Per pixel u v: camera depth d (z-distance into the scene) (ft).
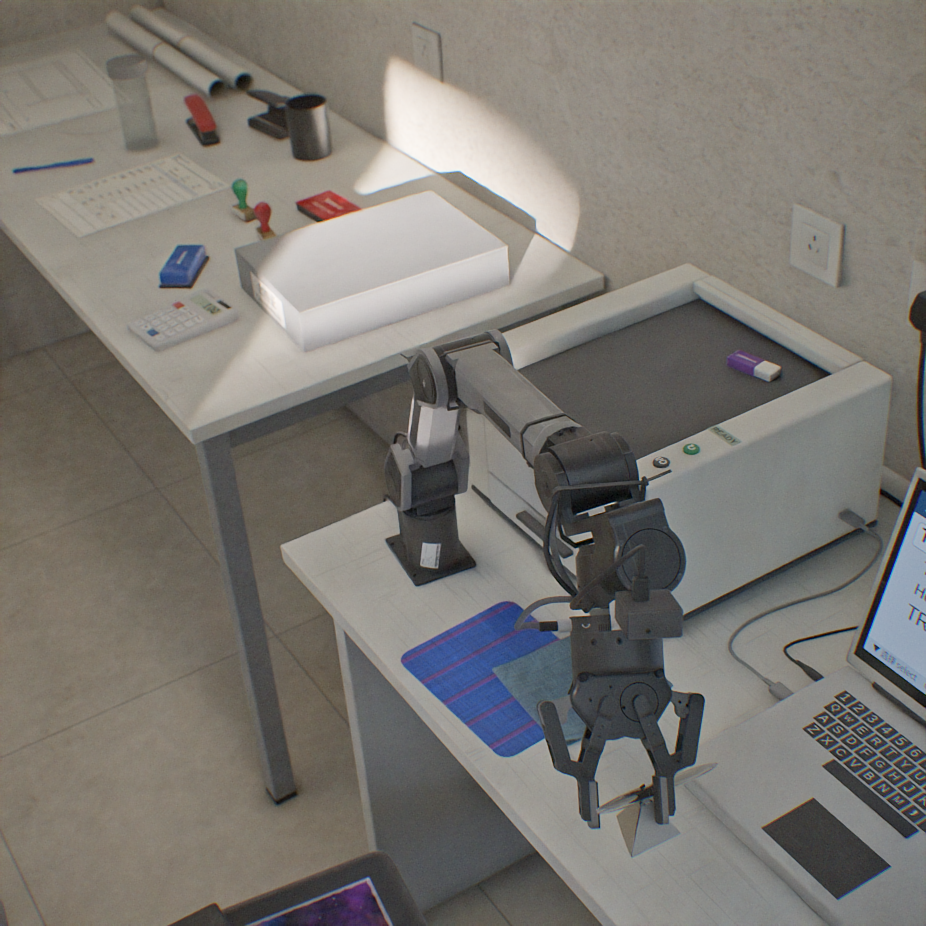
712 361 5.737
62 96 10.275
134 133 9.606
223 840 7.950
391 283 7.117
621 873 4.519
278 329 7.300
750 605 5.484
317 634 9.273
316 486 10.600
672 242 6.939
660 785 3.902
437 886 7.409
